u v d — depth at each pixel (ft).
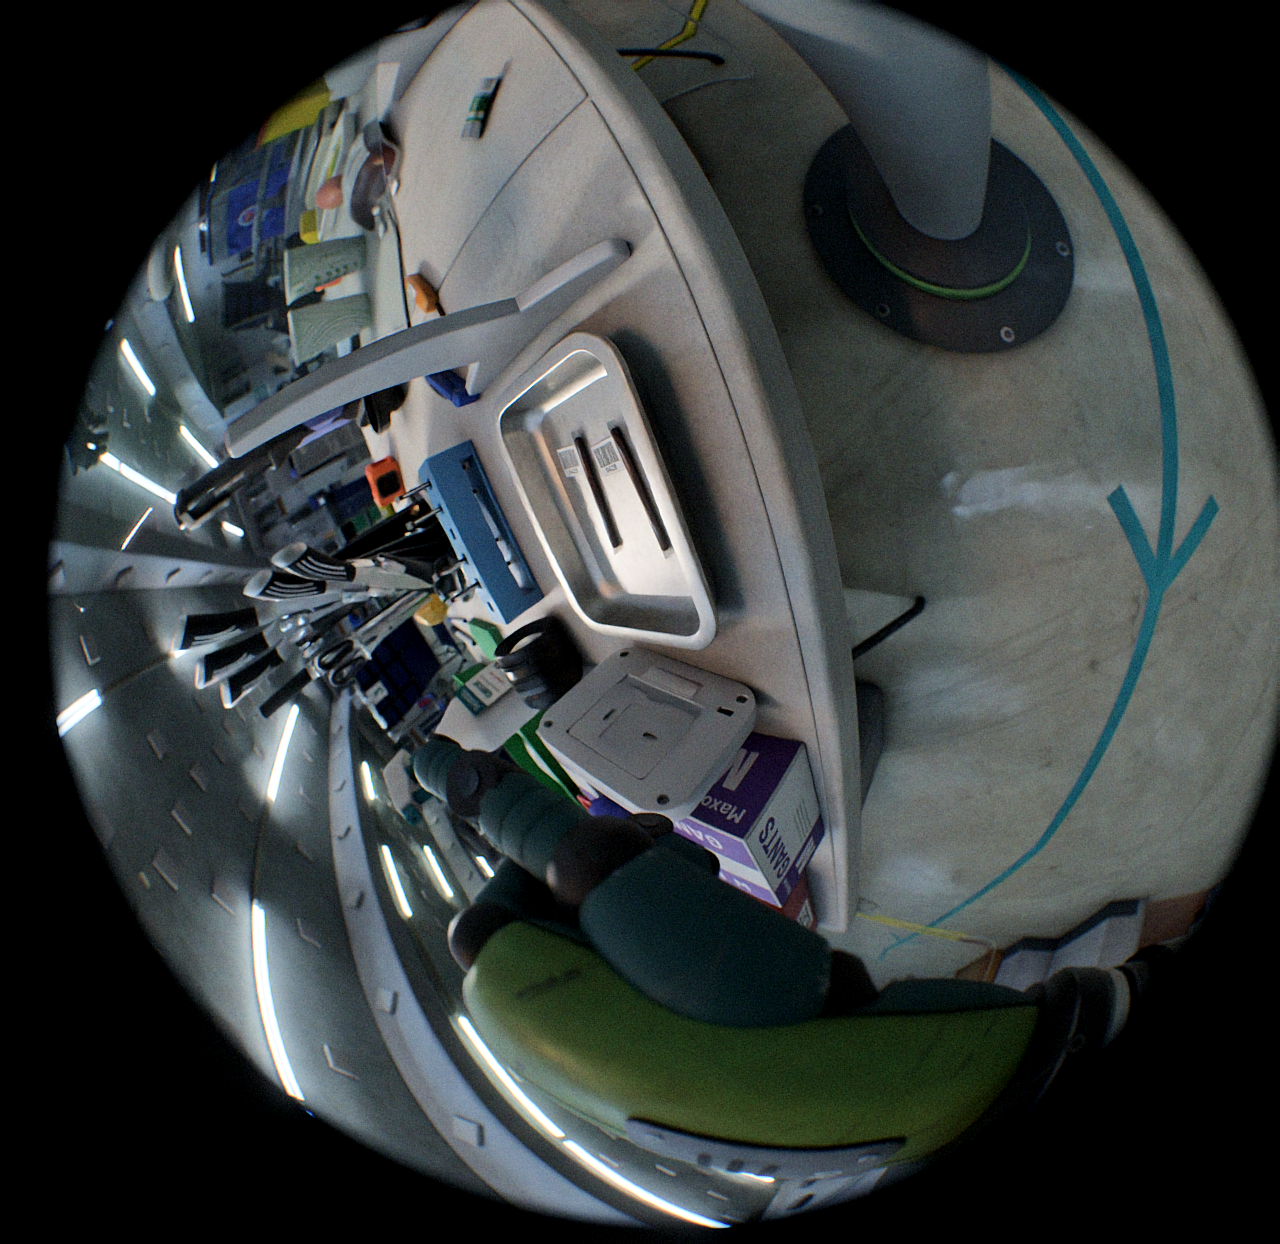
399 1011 5.039
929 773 3.573
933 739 3.332
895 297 1.625
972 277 1.093
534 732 1.663
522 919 0.175
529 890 0.199
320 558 0.855
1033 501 1.799
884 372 2.074
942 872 4.261
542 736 0.743
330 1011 3.071
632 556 0.743
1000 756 2.824
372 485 1.536
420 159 0.405
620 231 0.385
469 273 0.584
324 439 5.254
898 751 3.733
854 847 0.984
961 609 2.560
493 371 0.671
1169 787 1.138
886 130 0.358
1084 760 2.079
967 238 0.961
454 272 0.606
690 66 0.930
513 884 0.198
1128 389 0.893
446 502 0.899
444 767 0.255
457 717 1.214
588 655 1.159
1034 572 1.998
